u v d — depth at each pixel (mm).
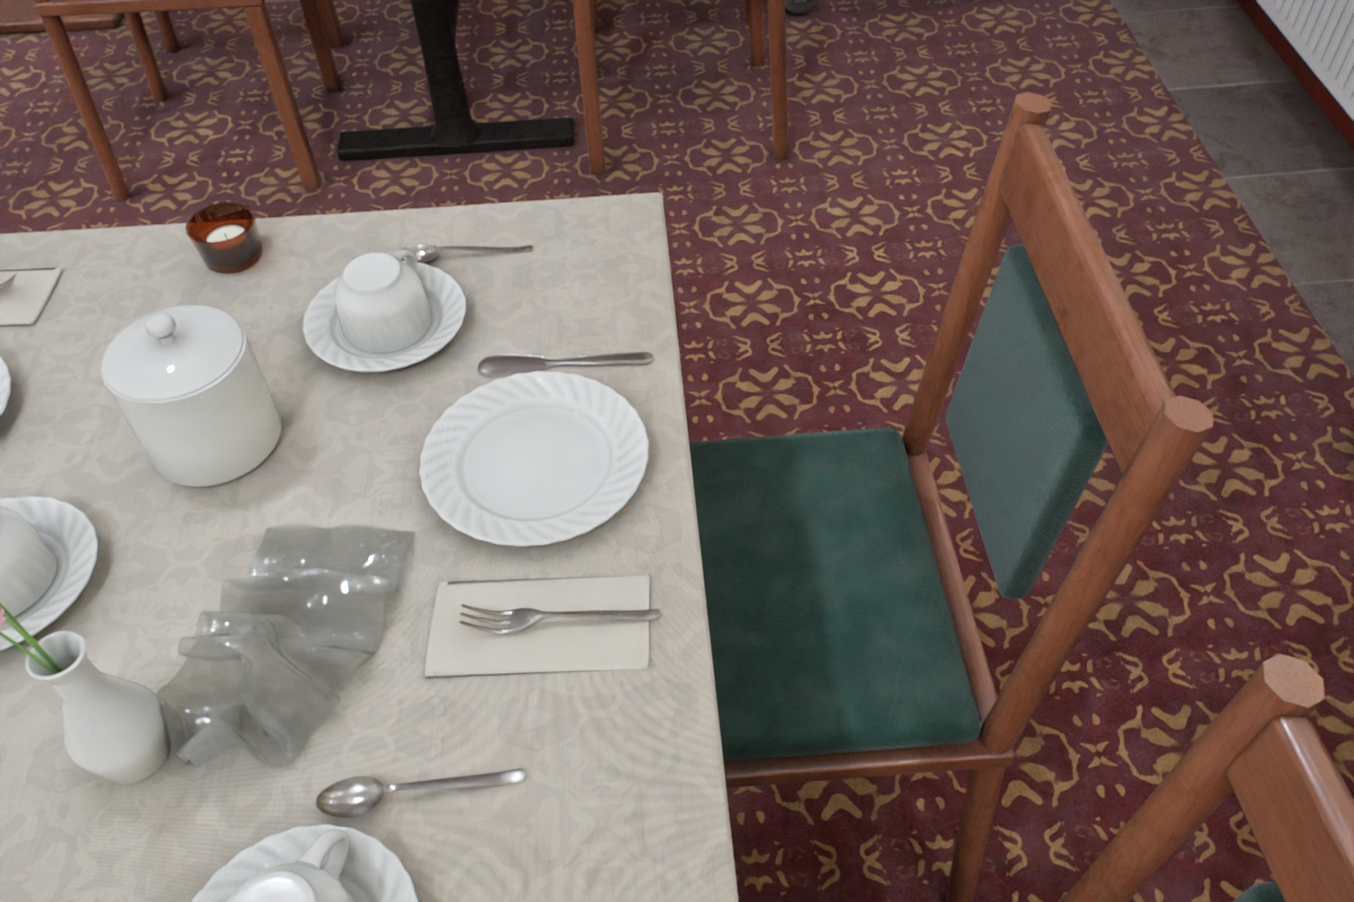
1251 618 1722
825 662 1154
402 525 936
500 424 995
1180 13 2854
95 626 882
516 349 1067
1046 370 977
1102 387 886
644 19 2929
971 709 1119
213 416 916
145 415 901
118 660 862
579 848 756
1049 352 976
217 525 942
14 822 782
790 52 2804
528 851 756
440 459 958
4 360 1078
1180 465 807
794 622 1186
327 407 1026
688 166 2513
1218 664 1674
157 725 778
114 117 2702
